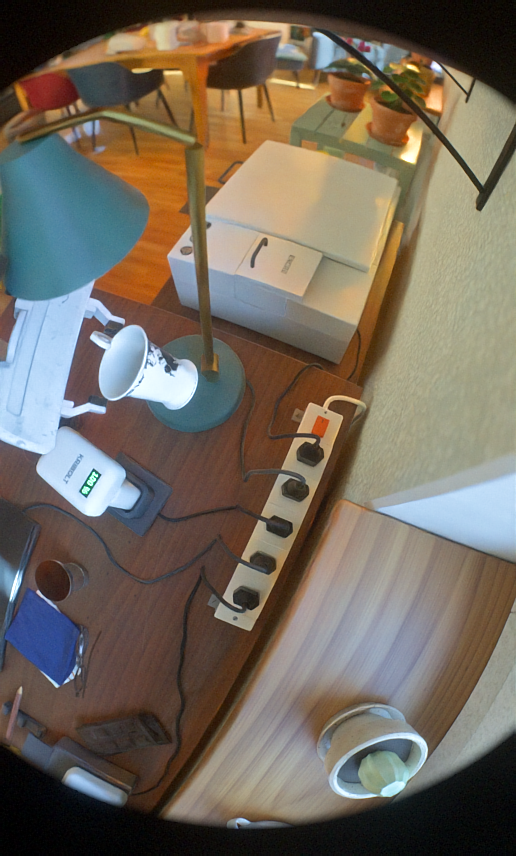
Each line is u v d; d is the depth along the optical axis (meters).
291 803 0.228
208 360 0.479
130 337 0.360
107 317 0.353
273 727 0.269
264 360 0.577
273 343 0.719
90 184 0.193
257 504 0.514
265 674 0.289
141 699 0.421
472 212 0.294
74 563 0.468
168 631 0.458
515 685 0.201
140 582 0.475
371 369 0.712
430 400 0.283
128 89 1.330
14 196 0.167
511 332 0.167
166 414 0.530
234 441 0.540
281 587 0.480
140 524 0.493
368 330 0.729
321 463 0.490
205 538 0.500
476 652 0.284
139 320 0.600
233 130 1.899
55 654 0.429
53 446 0.307
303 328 0.638
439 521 0.277
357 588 0.314
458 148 0.419
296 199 0.624
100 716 0.405
